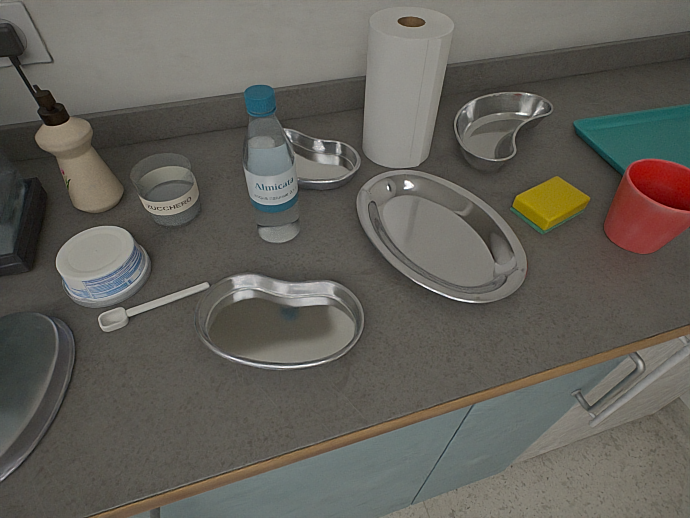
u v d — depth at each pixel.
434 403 0.446
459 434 0.678
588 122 0.786
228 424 0.429
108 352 0.481
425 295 0.539
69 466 0.402
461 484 1.077
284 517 0.733
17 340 0.462
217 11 0.679
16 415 0.408
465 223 0.625
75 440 0.417
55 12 0.618
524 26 0.866
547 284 0.553
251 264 0.569
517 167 0.718
